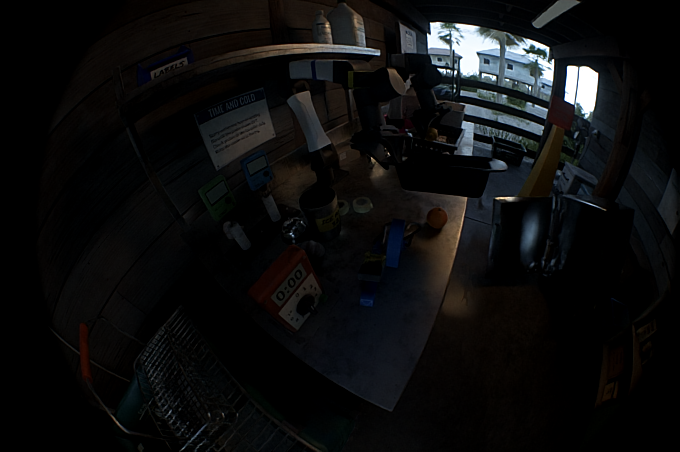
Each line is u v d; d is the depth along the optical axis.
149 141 0.324
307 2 0.513
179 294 0.529
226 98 0.502
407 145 0.878
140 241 0.370
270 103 0.671
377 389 0.250
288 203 0.654
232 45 0.405
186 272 0.554
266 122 0.692
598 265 0.507
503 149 2.413
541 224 0.957
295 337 0.326
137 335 0.335
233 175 0.655
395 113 0.815
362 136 0.390
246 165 0.421
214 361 0.325
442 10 1.324
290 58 0.429
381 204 0.596
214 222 0.543
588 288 0.555
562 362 0.585
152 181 0.315
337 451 0.234
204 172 0.540
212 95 0.452
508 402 0.576
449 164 0.444
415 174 0.403
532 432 0.334
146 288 0.396
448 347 0.943
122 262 0.307
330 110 1.001
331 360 0.295
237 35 0.394
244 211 0.643
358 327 0.338
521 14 0.660
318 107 0.915
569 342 0.656
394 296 0.378
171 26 0.174
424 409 0.699
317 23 0.442
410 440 0.571
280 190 0.726
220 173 0.599
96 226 0.207
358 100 0.381
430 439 0.553
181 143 0.428
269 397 0.308
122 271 0.307
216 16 0.278
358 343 0.315
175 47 0.246
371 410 0.737
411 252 0.453
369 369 0.278
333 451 0.214
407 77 0.652
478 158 0.401
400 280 0.403
